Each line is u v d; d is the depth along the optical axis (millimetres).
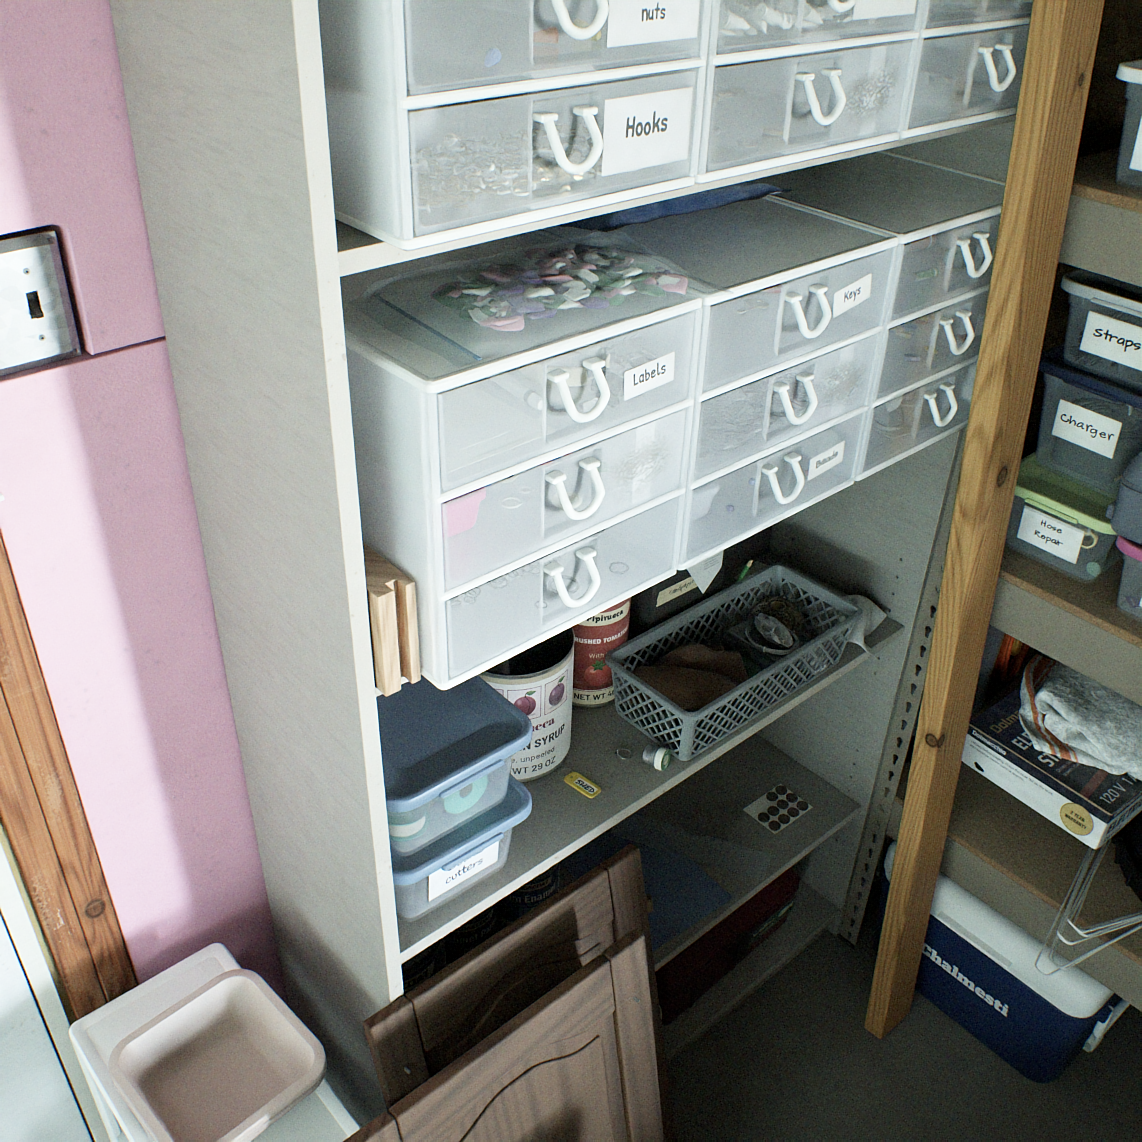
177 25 814
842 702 1942
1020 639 1625
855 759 1967
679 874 1849
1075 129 1257
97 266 983
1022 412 1429
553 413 963
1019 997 1864
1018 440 1452
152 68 870
